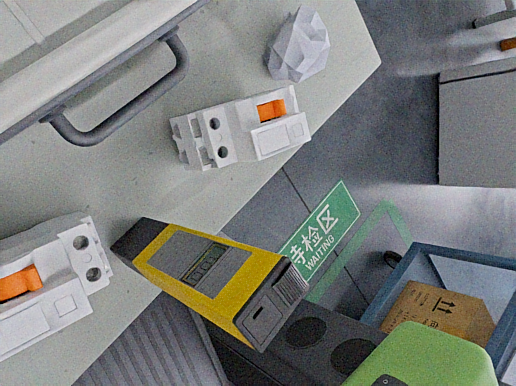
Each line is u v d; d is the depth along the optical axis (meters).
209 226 0.313
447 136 1.691
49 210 0.252
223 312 0.151
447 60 1.754
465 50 1.823
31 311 0.183
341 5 0.380
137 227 0.271
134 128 0.278
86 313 0.196
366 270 1.531
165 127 0.290
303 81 0.359
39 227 0.236
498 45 1.968
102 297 0.271
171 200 0.295
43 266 0.193
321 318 0.653
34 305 0.184
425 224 1.720
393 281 1.385
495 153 1.548
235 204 0.325
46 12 0.132
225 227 1.185
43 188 0.250
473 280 1.937
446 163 1.701
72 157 0.258
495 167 1.551
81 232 0.215
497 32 1.957
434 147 1.732
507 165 1.518
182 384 0.839
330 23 0.373
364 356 0.554
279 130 0.255
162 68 0.287
